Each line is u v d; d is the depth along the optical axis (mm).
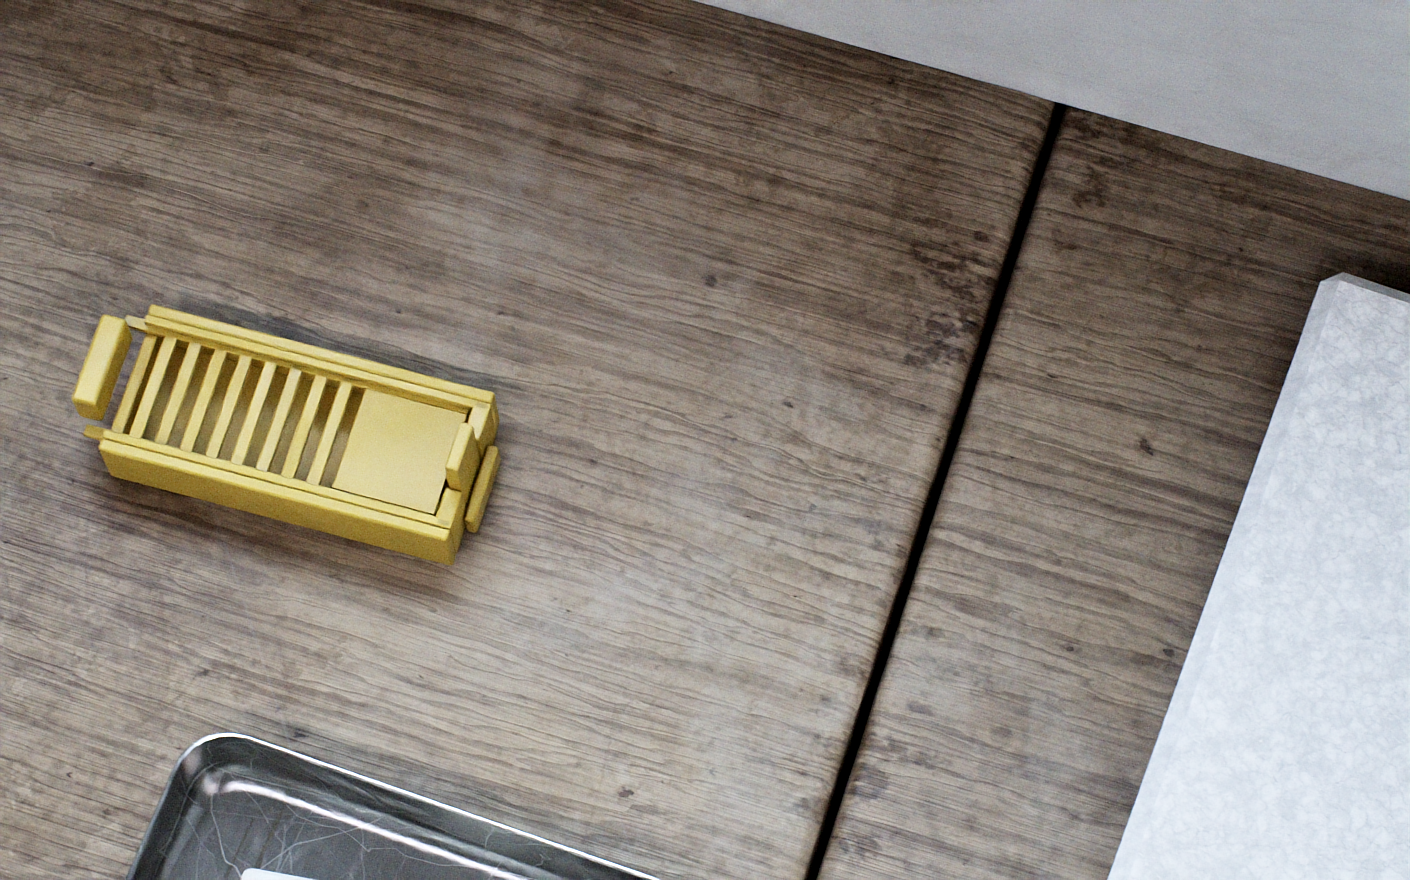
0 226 927
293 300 919
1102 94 870
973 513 897
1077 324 913
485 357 913
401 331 916
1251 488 859
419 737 880
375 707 883
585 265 921
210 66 942
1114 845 868
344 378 895
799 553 894
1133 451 902
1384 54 814
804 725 879
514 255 922
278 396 908
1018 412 906
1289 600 846
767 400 908
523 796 875
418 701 883
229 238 925
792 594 891
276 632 890
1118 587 890
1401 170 859
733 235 923
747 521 897
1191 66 845
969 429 905
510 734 880
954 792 873
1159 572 891
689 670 884
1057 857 867
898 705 881
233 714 883
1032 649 885
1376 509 853
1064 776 874
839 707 881
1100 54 854
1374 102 834
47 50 944
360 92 938
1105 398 906
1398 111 835
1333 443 859
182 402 895
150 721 882
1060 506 897
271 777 873
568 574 893
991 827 870
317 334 916
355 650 888
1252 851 826
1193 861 825
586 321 916
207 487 891
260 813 872
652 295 918
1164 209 923
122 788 877
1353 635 843
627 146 932
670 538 896
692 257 921
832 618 888
